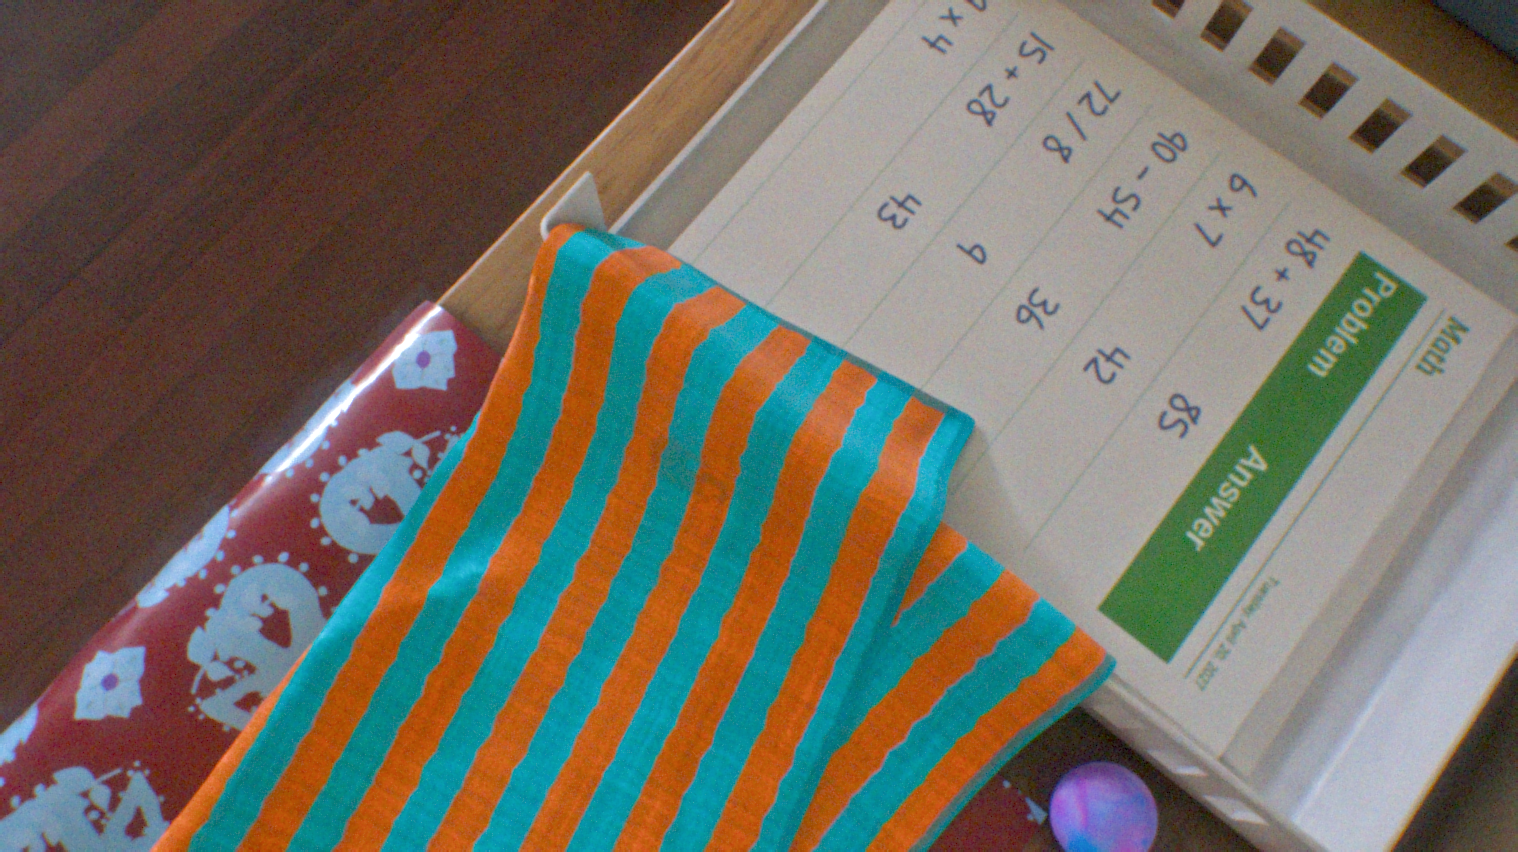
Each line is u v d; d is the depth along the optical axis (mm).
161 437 1274
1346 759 454
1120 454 485
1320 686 467
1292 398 492
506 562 473
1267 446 486
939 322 498
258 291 1318
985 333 497
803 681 464
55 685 466
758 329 483
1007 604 411
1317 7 548
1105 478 482
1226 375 494
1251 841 449
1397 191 512
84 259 1325
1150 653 465
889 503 419
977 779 450
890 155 518
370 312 1313
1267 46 553
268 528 474
